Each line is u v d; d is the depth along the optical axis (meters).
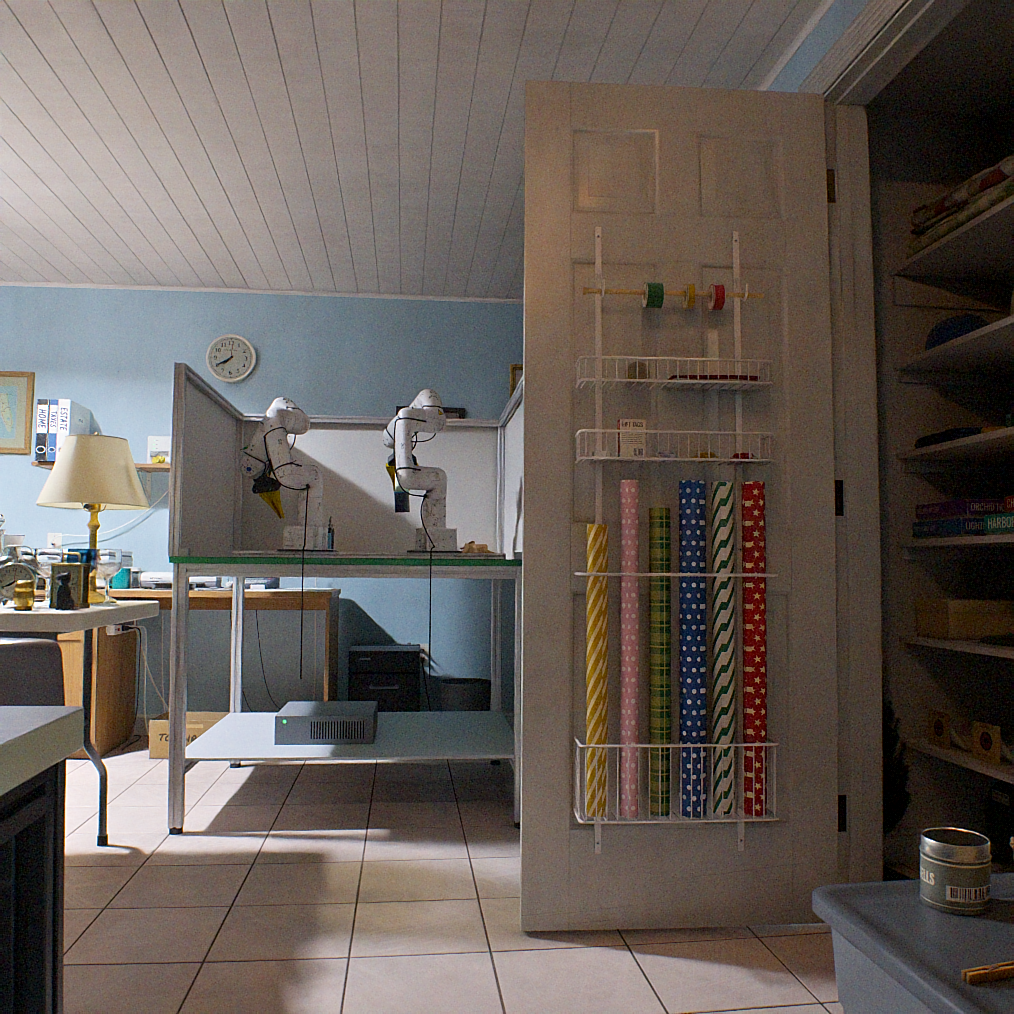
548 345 2.042
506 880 2.312
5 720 0.630
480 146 2.901
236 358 4.378
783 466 2.065
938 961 0.867
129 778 3.359
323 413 4.441
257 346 4.421
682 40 2.291
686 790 1.914
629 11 2.171
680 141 2.091
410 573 2.793
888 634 2.491
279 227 3.609
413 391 4.505
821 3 2.114
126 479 2.454
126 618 2.316
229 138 2.842
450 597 4.463
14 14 2.164
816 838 2.002
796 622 2.031
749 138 2.109
